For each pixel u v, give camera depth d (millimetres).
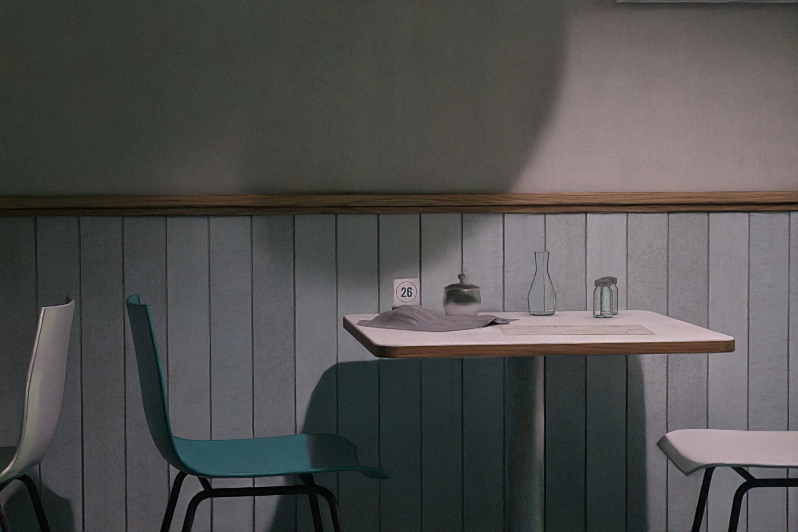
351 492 4397
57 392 3861
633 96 4418
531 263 4409
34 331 4301
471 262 4395
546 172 4407
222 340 4346
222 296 4340
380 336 3768
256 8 4317
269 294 4351
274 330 4357
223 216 4330
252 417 4366
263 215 4339
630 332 3817
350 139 4356
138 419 4337
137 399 4334
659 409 4461
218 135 4325
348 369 4380
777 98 4454
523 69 4388
